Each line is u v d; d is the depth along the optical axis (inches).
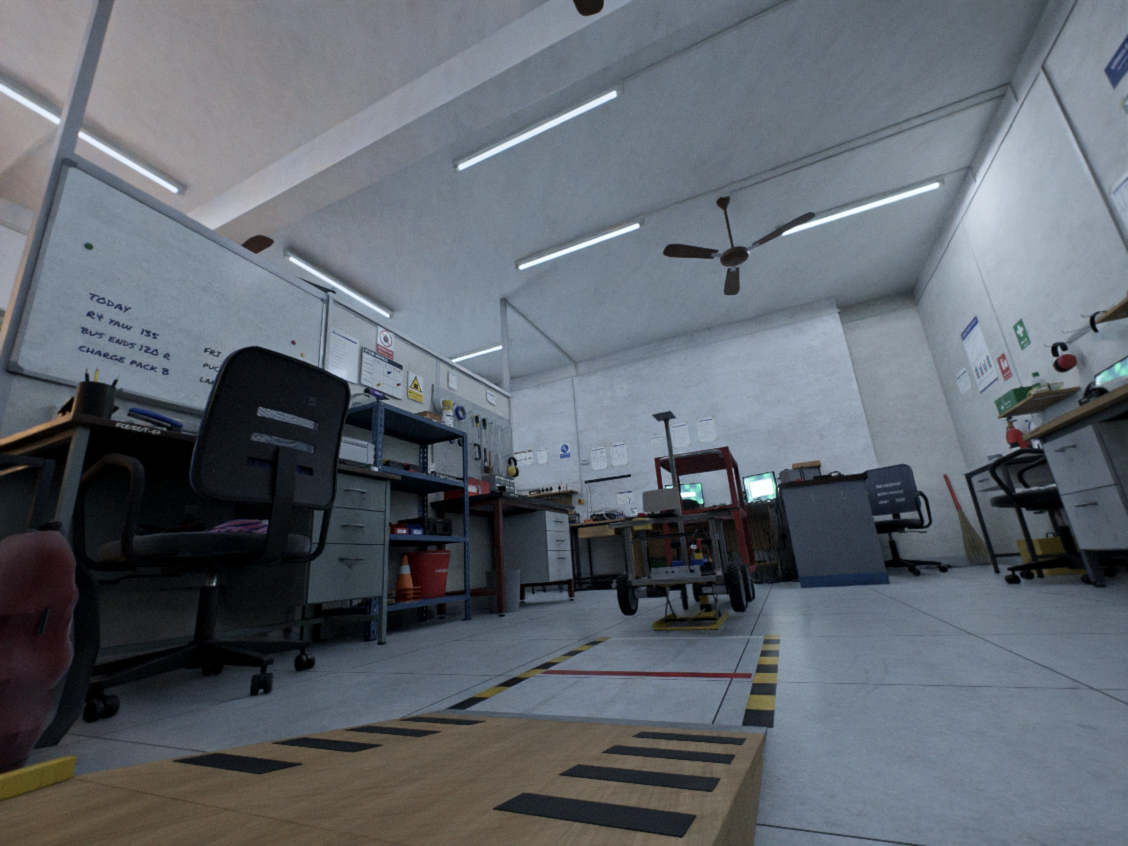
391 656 68.36
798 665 44.93
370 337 123.13
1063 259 113.49
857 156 139.35
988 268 147.39
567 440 256.60
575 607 127.70
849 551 133.39
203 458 50.47
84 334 69.45
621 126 124.14
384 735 27.46
